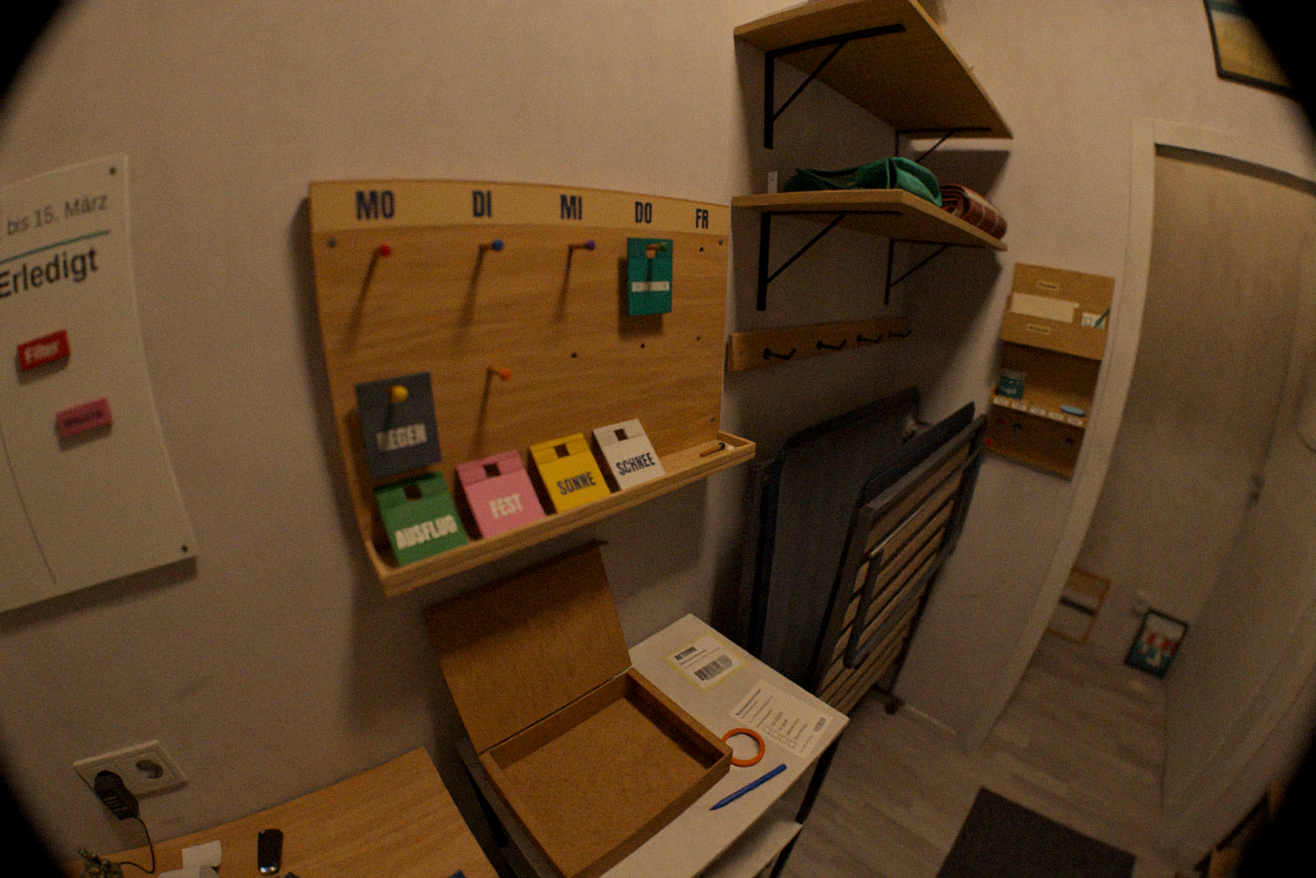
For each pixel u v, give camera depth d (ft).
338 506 1.634
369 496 1.635
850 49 2.192
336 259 1.355
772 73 2.455
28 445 0.792
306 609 1.620
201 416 1.239
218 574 1.364
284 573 1.537
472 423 1.842
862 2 1.662
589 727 2.370
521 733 2.111
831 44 2.145
